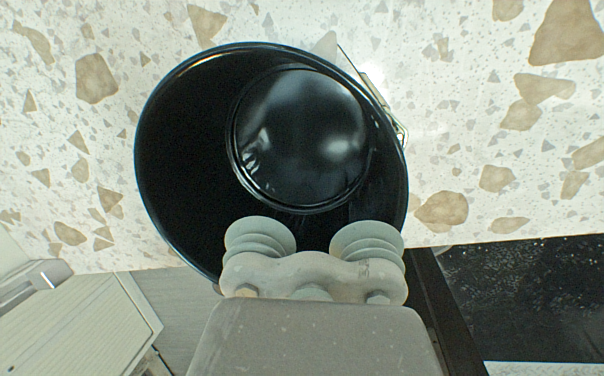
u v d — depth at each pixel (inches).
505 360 52.80
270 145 11.14
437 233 11.59
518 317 47.63
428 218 11.35
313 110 10.19
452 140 9.80
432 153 10.14
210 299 61.05
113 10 9.94
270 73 9.47
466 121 9.44
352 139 10.41
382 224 4.16
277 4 8.91
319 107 10.10
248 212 10.76
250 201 11.38
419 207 11.20
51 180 14.38
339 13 8.71
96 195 14.26
